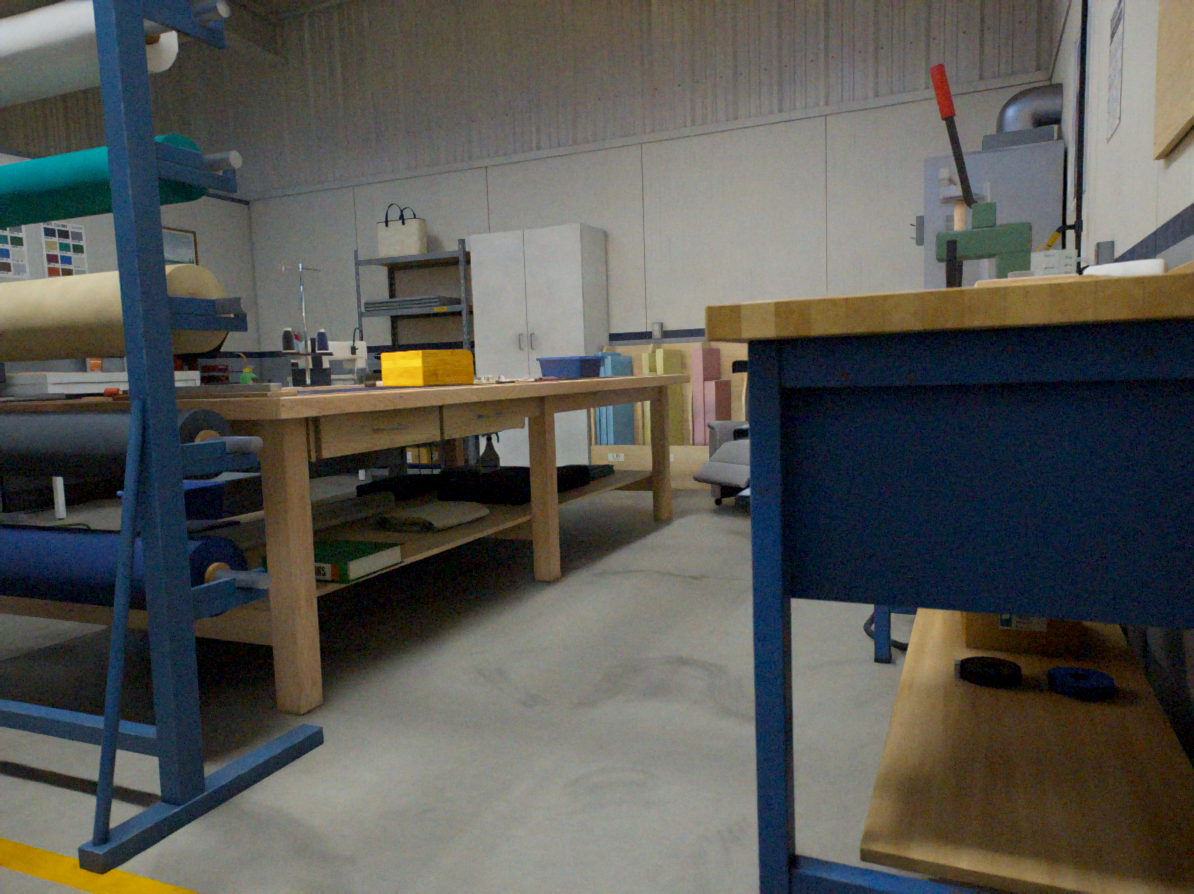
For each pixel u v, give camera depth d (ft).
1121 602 3.204
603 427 19.951
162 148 5.271
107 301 5.750
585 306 19.927
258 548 9.555
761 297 19.631
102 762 4.958
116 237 5.094
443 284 23.030
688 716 6.729
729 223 19.766
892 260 18.432
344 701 7.304
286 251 25.075
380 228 22.456
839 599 3.619
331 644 8.882
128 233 5.051
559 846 4.965
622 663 7.986
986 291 2.989
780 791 3.617
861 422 3.515
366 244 23.914
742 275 19.758
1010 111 14.738
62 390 18.025
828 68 18.617
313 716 7.008
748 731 6.420
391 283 23.655
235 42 23.194
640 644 8.516
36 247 19.832
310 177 24.511
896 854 3.630
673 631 8.898
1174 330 2.921
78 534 6.388
